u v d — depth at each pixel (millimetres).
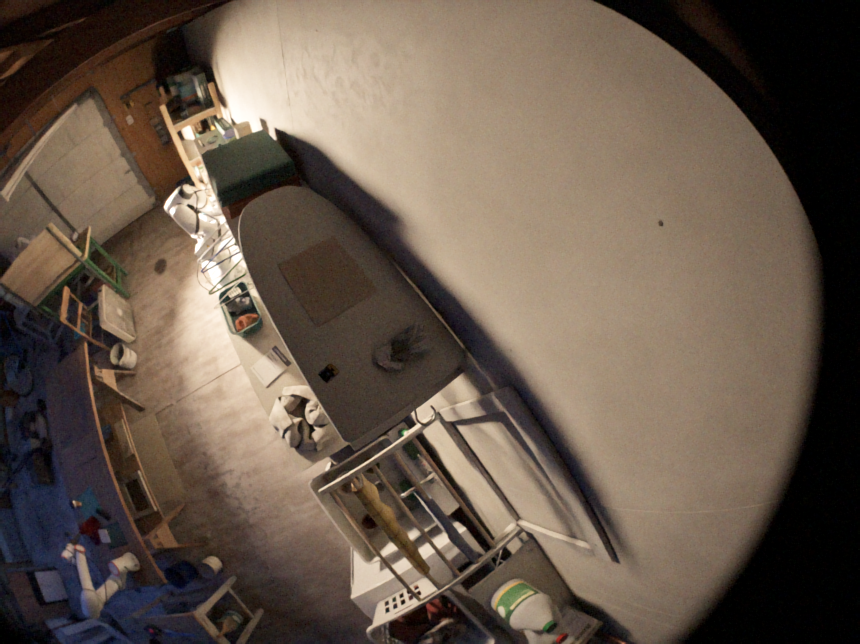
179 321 2469
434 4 162
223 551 1504
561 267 247
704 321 94
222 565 1418
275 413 1210
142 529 1307
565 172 186
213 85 1283
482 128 241
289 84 551
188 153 1714
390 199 494
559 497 393
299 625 1174
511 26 127
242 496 1767
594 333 234
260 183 738
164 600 984
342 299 550
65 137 1552
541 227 248
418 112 305
